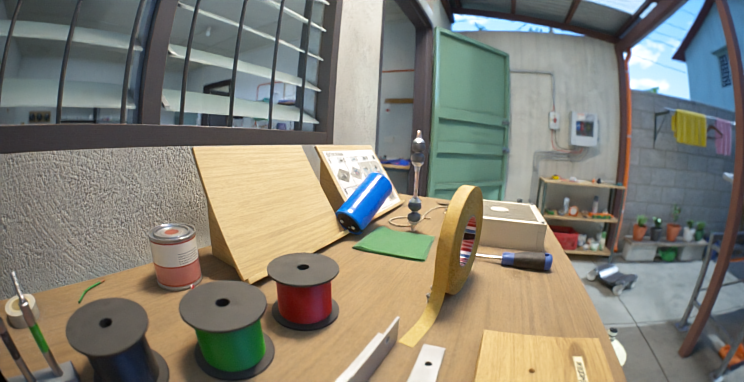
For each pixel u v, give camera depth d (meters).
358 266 0.459
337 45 0.881
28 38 1.241
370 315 0.315
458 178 2.314
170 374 0.151
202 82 4.976
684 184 1.727
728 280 0.823
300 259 0.328
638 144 2.026
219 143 0.513
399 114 3.179
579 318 0.264
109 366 0.095
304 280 0.276
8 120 1.297
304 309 0.278
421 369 0.213
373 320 0.304
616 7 1.569
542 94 2.488
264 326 0.266
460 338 0.266
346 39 0.928
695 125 1.436
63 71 0.196
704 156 1.556
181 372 0.160
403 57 3.113
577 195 2.377
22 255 0.126
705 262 0.716
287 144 0.714
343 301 0.344
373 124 1.196
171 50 0.414
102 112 3.581
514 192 2.678
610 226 2.143
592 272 1.708
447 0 2.439
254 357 0.199
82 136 0.245
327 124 0.879
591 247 2.090
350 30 0.945
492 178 2.518
